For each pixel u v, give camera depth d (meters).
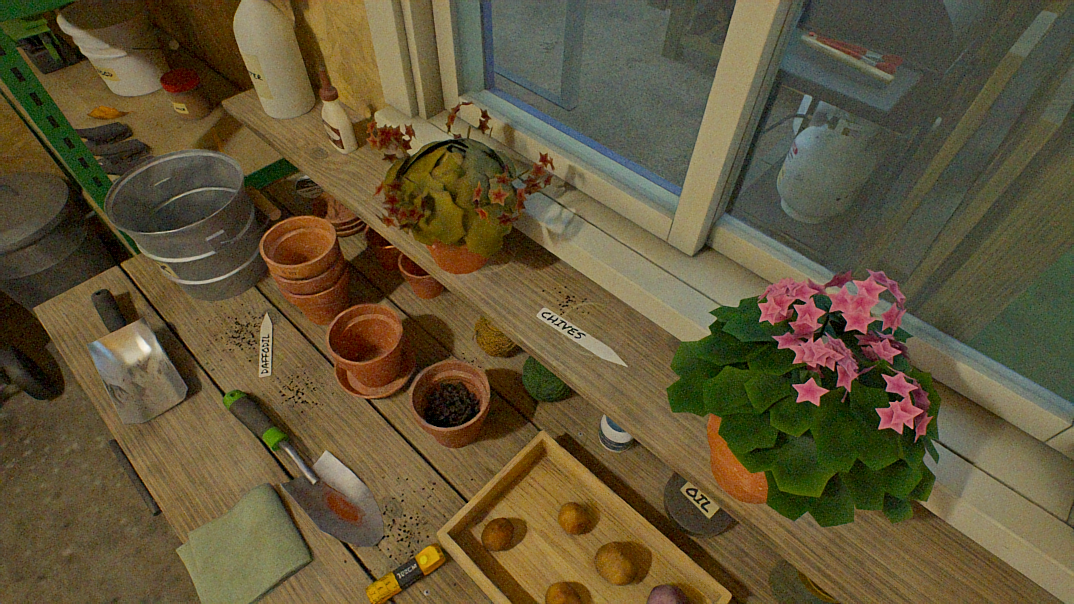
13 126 1.779
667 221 0.649
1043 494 0.489
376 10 0.727
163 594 1.472
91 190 0.929
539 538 0.711
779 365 0.416
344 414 0.824
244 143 1.189
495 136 0.788
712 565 0.704
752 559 0.710
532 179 0.676
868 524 0.542
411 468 0.775
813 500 0.407
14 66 0.772
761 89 0.512
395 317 0.813
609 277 0.658
